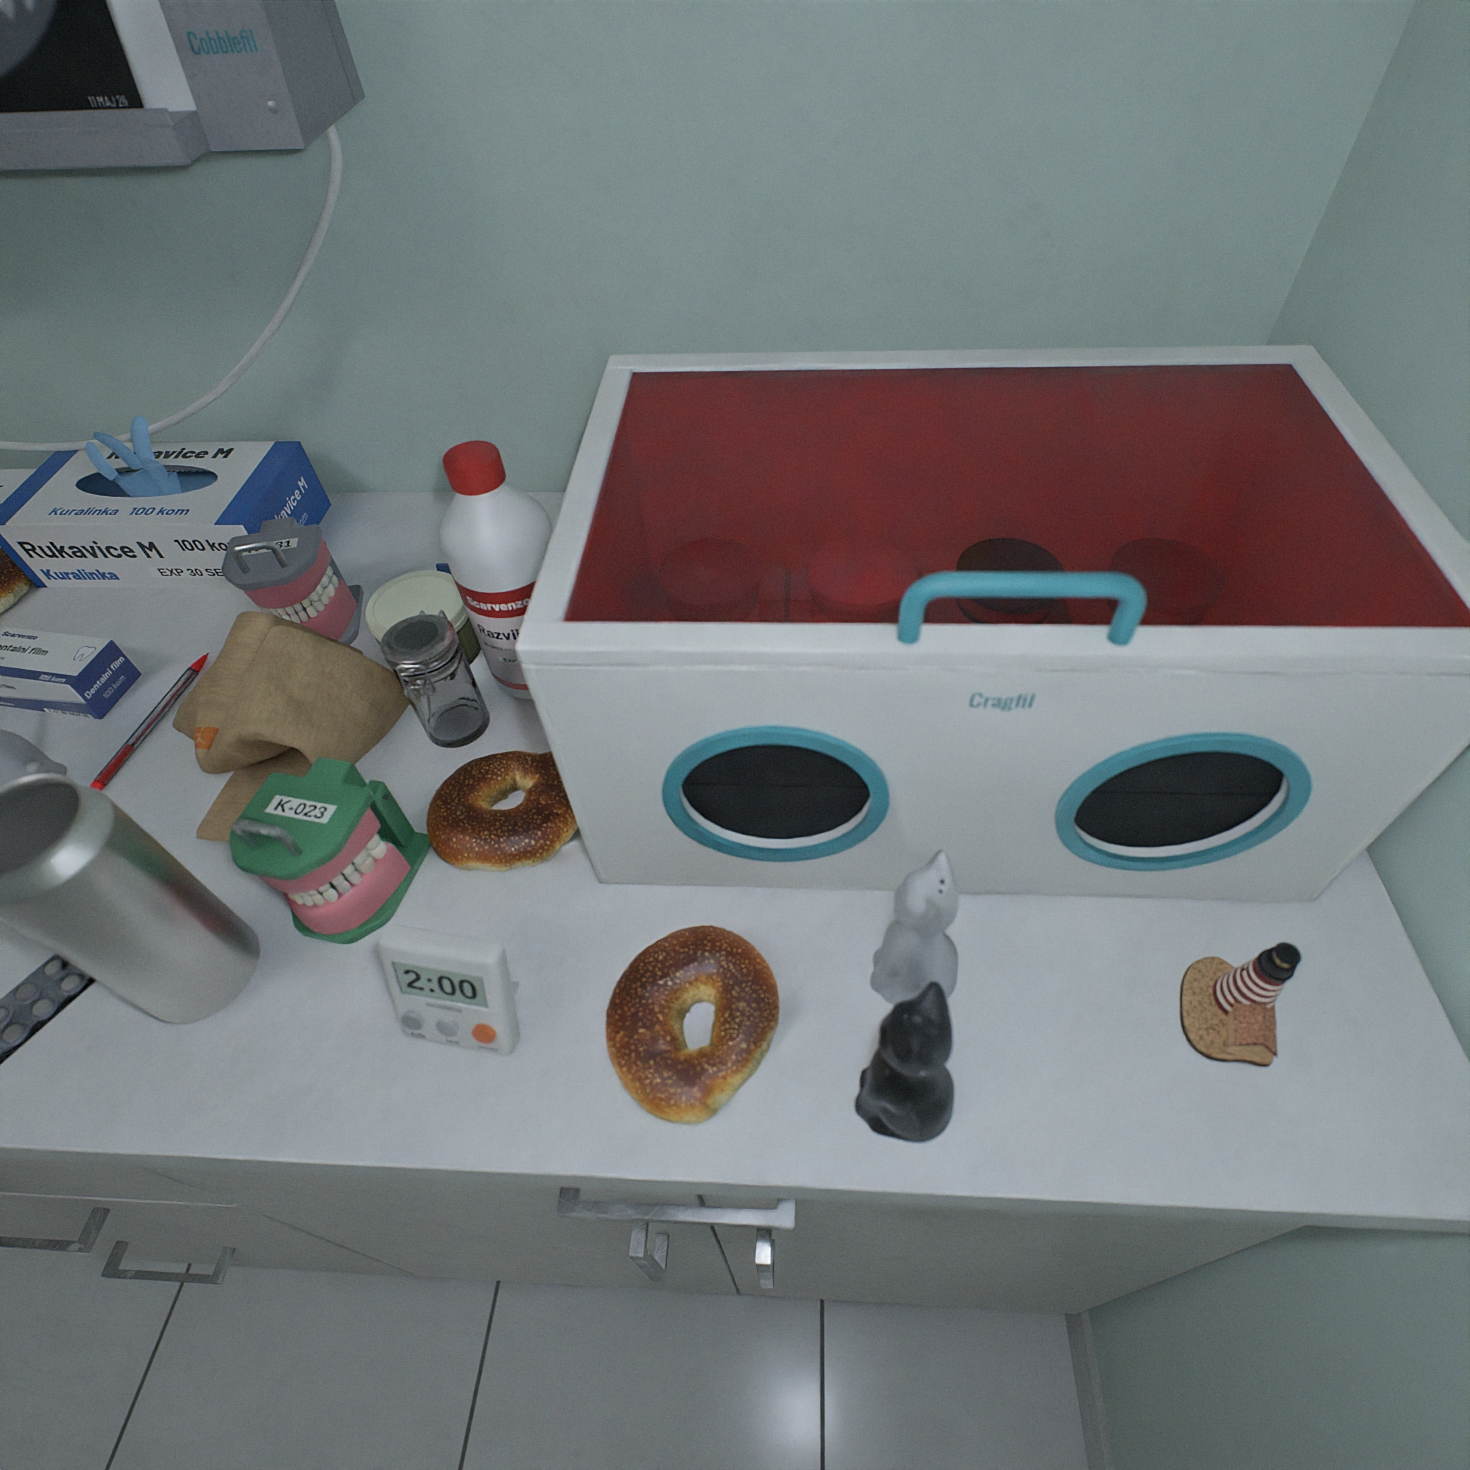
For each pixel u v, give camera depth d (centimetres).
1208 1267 75.2
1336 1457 57.2
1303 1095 44.4
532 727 63.0
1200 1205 41.4
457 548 54.2
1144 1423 88.3
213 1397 109.9
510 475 81.4
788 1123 44.5
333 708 58.2
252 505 70.8
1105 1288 85.3
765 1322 112.7
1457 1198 41.1
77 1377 111.9
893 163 59.7
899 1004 38.3
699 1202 62.4
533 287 67.6
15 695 64.8
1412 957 49.0
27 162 50.4
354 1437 106.8
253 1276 118.5
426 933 44.1
